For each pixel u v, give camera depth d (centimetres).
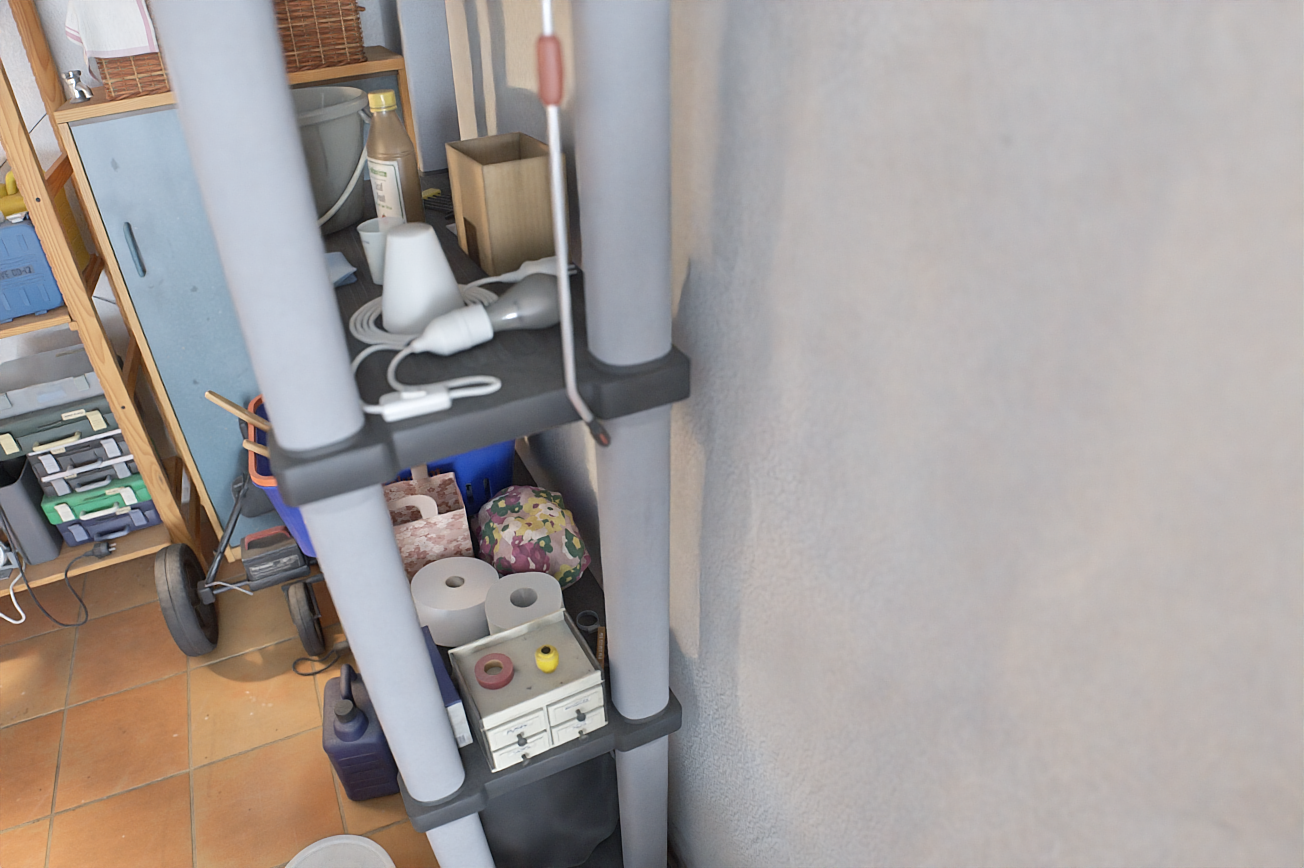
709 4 61.6
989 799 55.8
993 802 55.4
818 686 76.7
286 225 53.3
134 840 150.4
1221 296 31.4
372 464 65.4
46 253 151.6
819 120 53.0
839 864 82.8
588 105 60.7
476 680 100.0
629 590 90.8
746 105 61.0
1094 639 42.7
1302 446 29.6
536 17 96.9
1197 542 35.2
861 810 74.8
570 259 96.1
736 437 78.2
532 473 168.8
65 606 207.4
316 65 167.2
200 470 205.2
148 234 169.4
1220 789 36.8
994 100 39.4
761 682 88.6
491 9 113.6
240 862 147.6
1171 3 29.6
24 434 172.1
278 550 187.3
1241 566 33.4
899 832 69.1
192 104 46.9
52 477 182.8
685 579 102.2
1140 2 30.8
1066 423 41.5
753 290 68.4
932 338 49.3
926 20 42.4
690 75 67.2
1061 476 42.6
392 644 78.3
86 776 162.6
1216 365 32.3
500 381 73.1
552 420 73.0
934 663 57.7
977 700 54.2
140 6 144.6
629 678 100.3
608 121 60.5
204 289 181.9
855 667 68.6
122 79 151.0
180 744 170.7
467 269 96.5
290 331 57.3
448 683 99.8
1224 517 33.6
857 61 48.2
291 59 164.5
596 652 116.5
